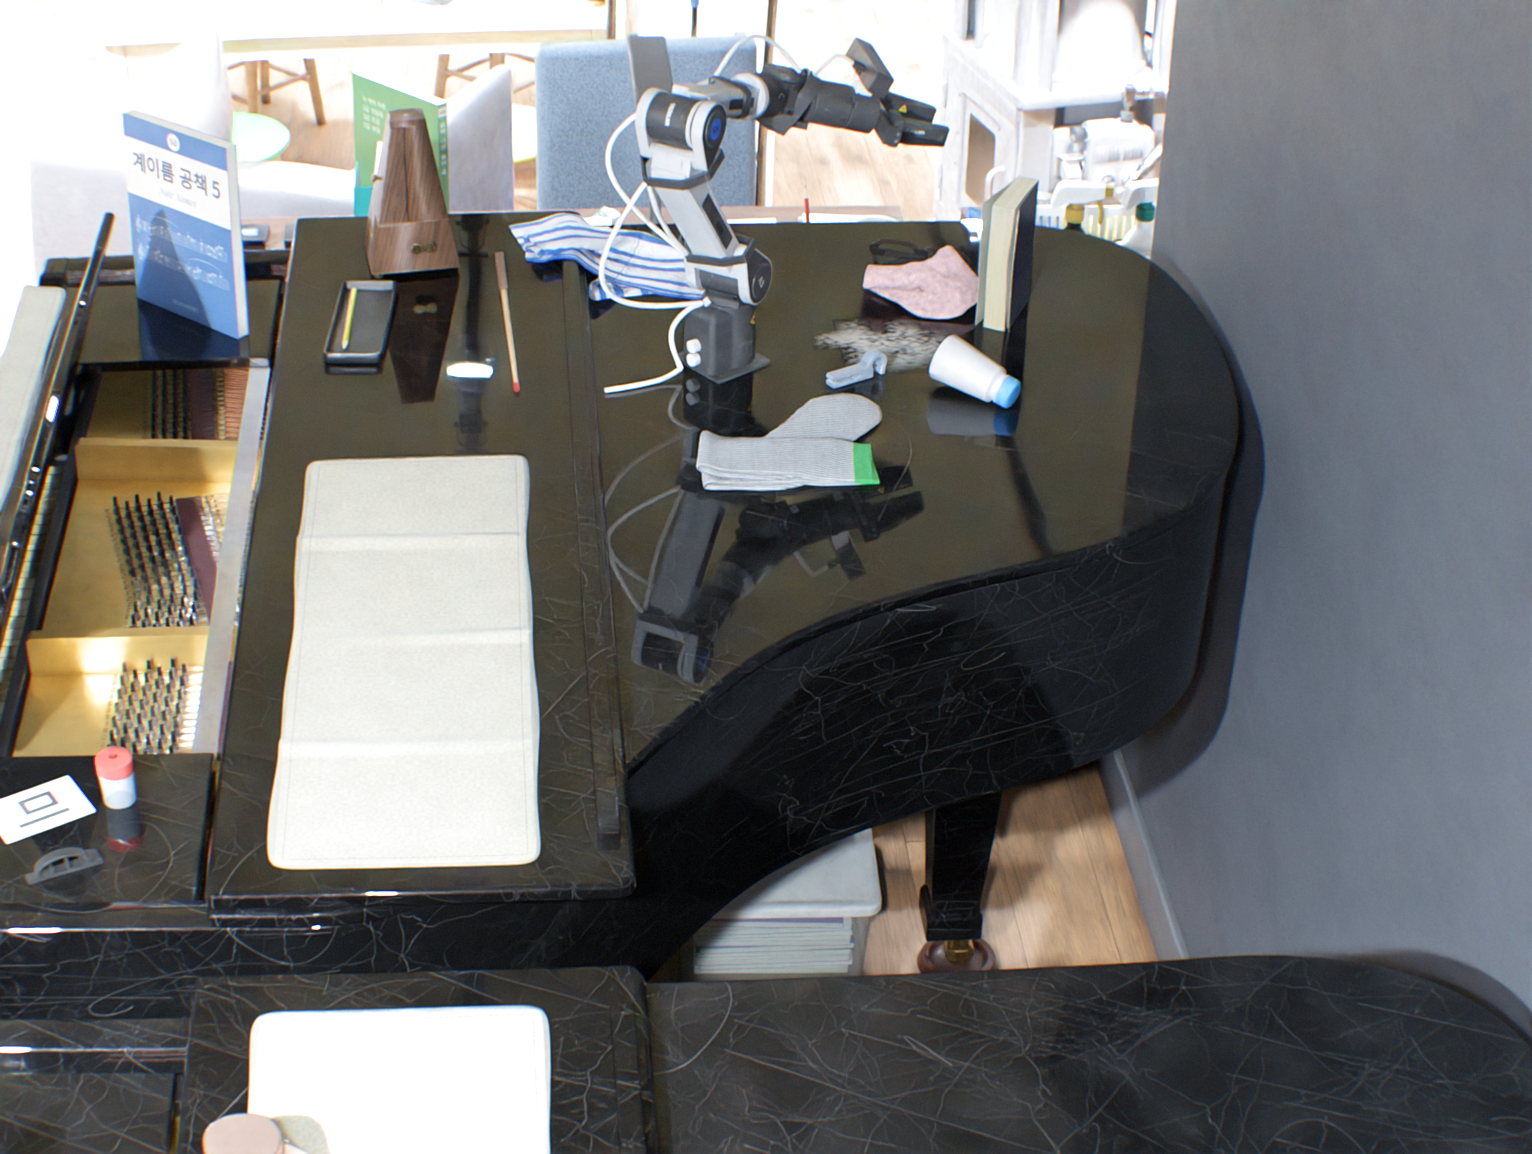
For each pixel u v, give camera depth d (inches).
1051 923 158.73
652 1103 87.00
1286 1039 91.37
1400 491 111.52
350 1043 88.79
